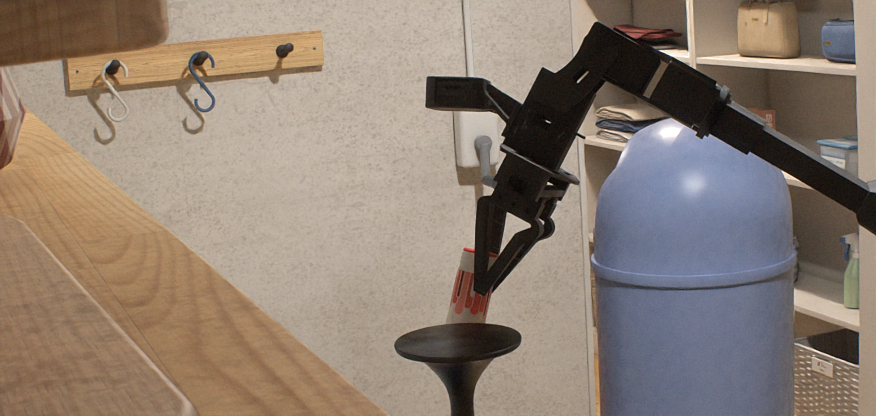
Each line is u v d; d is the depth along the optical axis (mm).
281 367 333
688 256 2821
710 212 2804
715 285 2818
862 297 3371
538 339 2905
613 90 4922
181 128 2555
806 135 4008
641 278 2868
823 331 4046
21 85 2430
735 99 4128
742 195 2819
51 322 335
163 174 2554
